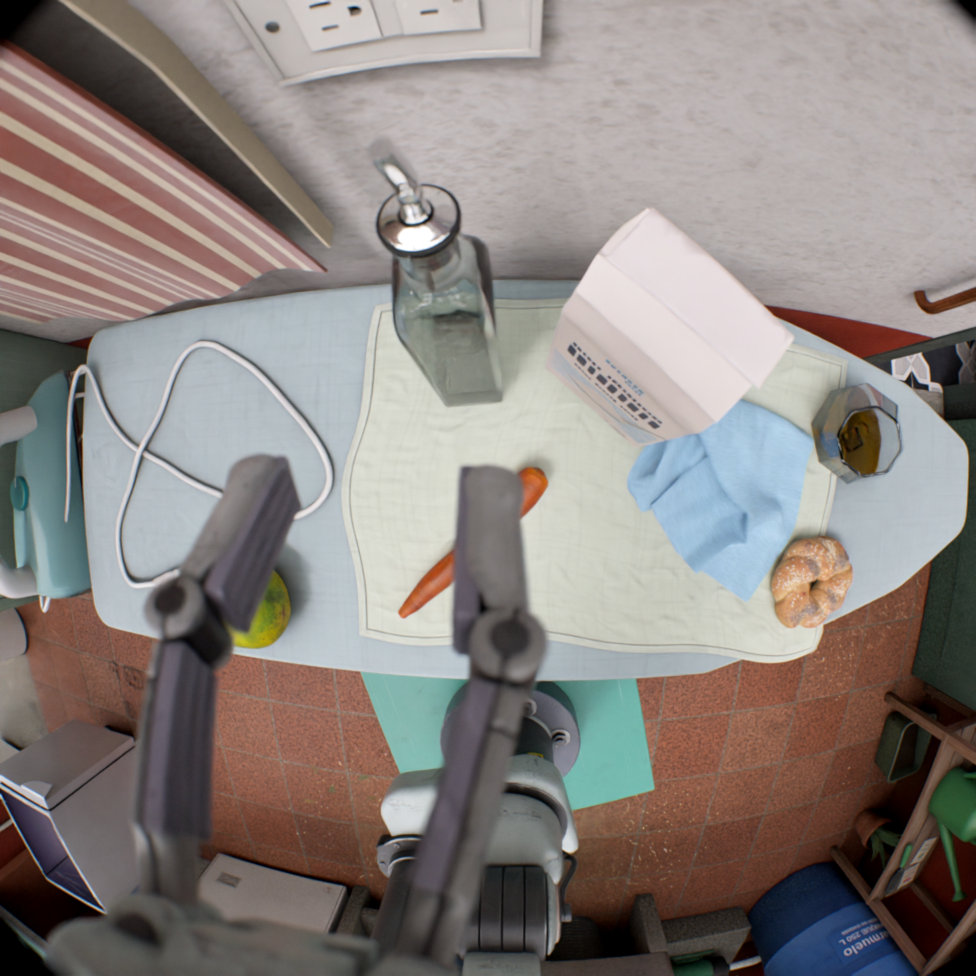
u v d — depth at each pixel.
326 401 0.389
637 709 0.534
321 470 0.392
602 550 0.383
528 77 0.163
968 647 0.965
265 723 1.340
